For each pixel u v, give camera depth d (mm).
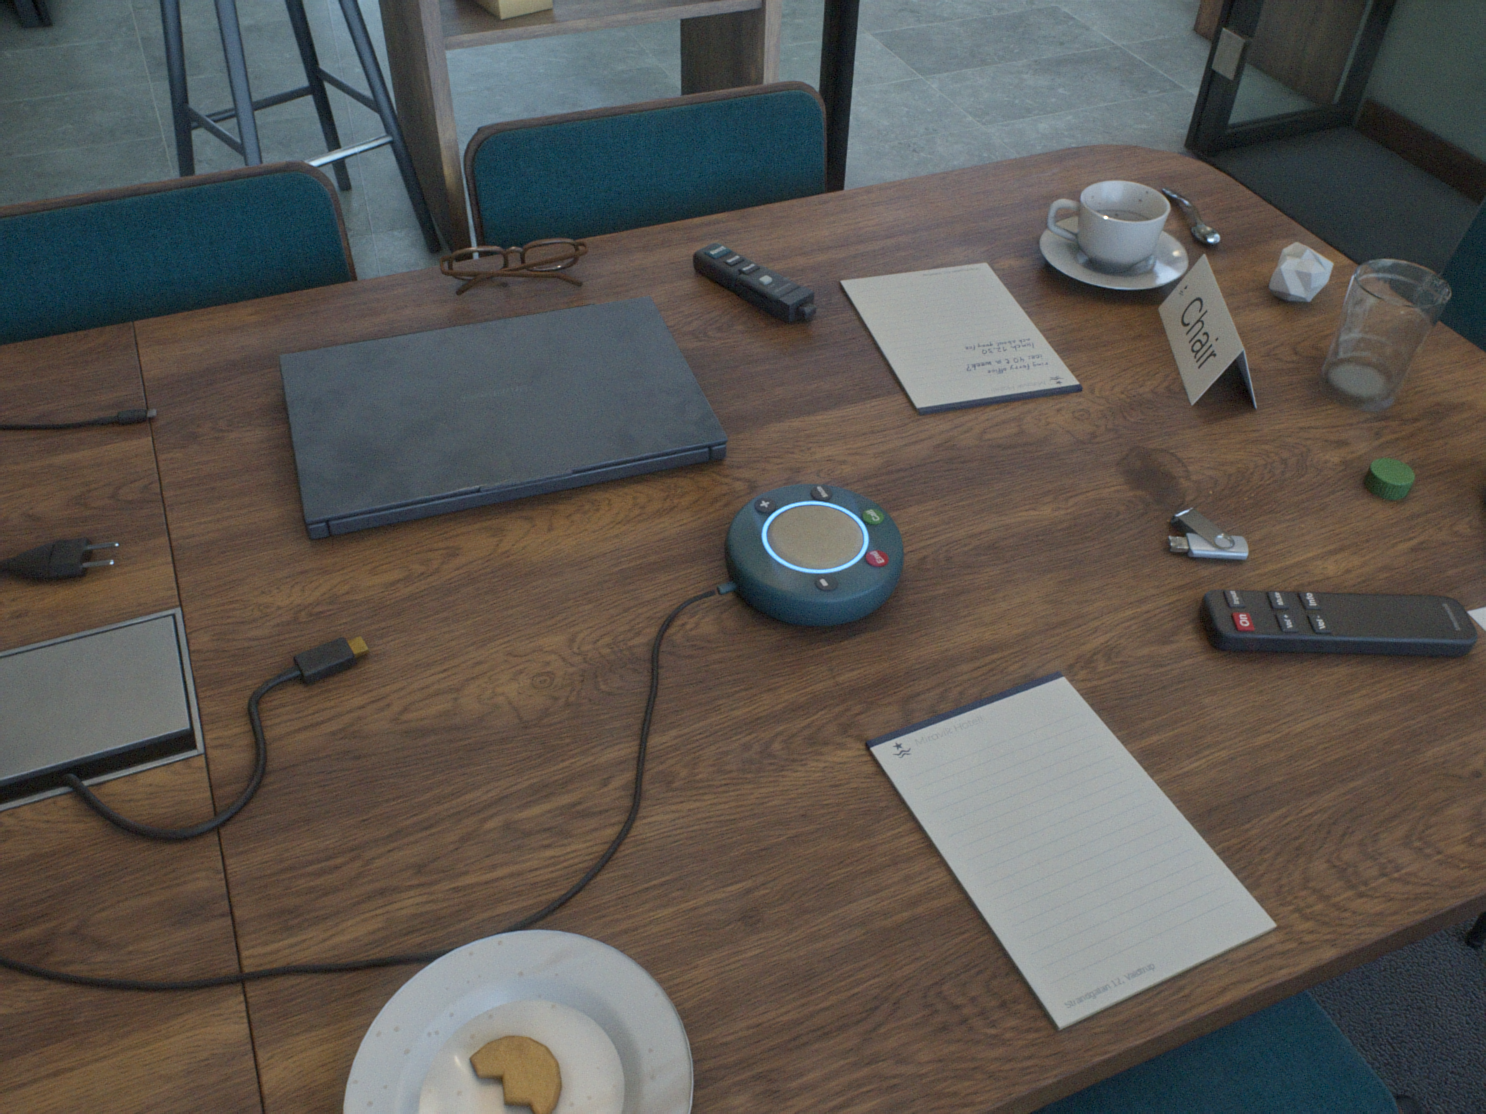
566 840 773
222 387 1089
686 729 837
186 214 1217
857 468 1033
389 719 836
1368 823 798
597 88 3274
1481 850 786
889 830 784
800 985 710
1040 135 3146
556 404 1045
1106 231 1207
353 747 819
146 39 3411
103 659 866
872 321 1181
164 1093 658
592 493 1003
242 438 1040
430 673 866
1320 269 1201
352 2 2340
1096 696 866
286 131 3055
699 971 714
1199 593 940
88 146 2973
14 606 900
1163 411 1099
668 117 1363
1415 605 911
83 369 1102
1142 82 3383
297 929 726
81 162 2917
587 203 1375
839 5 2459
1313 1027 1001
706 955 721
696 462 1027
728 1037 687
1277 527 995
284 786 796
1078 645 900
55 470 1006
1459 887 766
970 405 1094
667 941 727
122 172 2889
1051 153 1441
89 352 1120
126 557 938
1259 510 1009
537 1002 692
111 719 830
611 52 3436
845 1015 698
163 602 907
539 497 998
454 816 784
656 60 3407
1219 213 1351
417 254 2673
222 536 957
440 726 833
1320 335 1189
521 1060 662
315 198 1257
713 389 1105
